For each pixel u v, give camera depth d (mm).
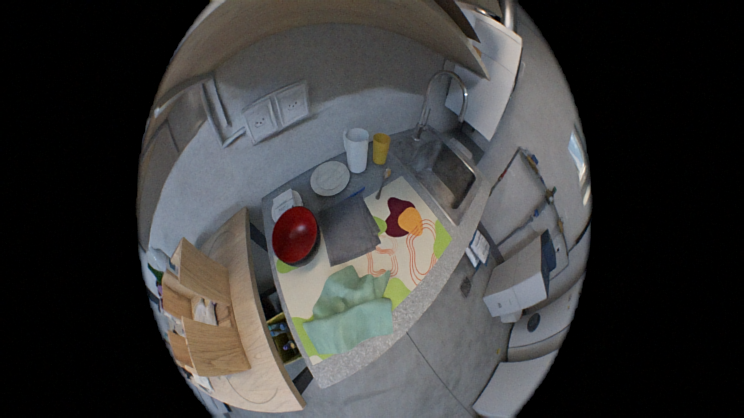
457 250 346
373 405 498
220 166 230
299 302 265
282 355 550
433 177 796
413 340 825
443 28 107
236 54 95
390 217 398
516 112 451
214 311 147
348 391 578
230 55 78
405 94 513
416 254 342
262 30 79
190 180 143
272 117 256
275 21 75
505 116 588
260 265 623
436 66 459
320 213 386
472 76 415
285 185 447
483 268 1106
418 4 62
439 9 60
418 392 536
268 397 89
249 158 300
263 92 220
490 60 250
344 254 332
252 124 225
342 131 476
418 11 83
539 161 359
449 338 786
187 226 166
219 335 94
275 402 87
